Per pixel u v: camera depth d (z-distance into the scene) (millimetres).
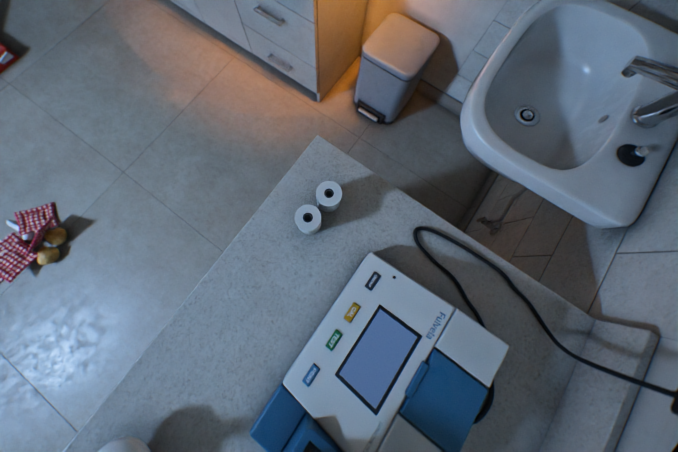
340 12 1160
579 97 760
